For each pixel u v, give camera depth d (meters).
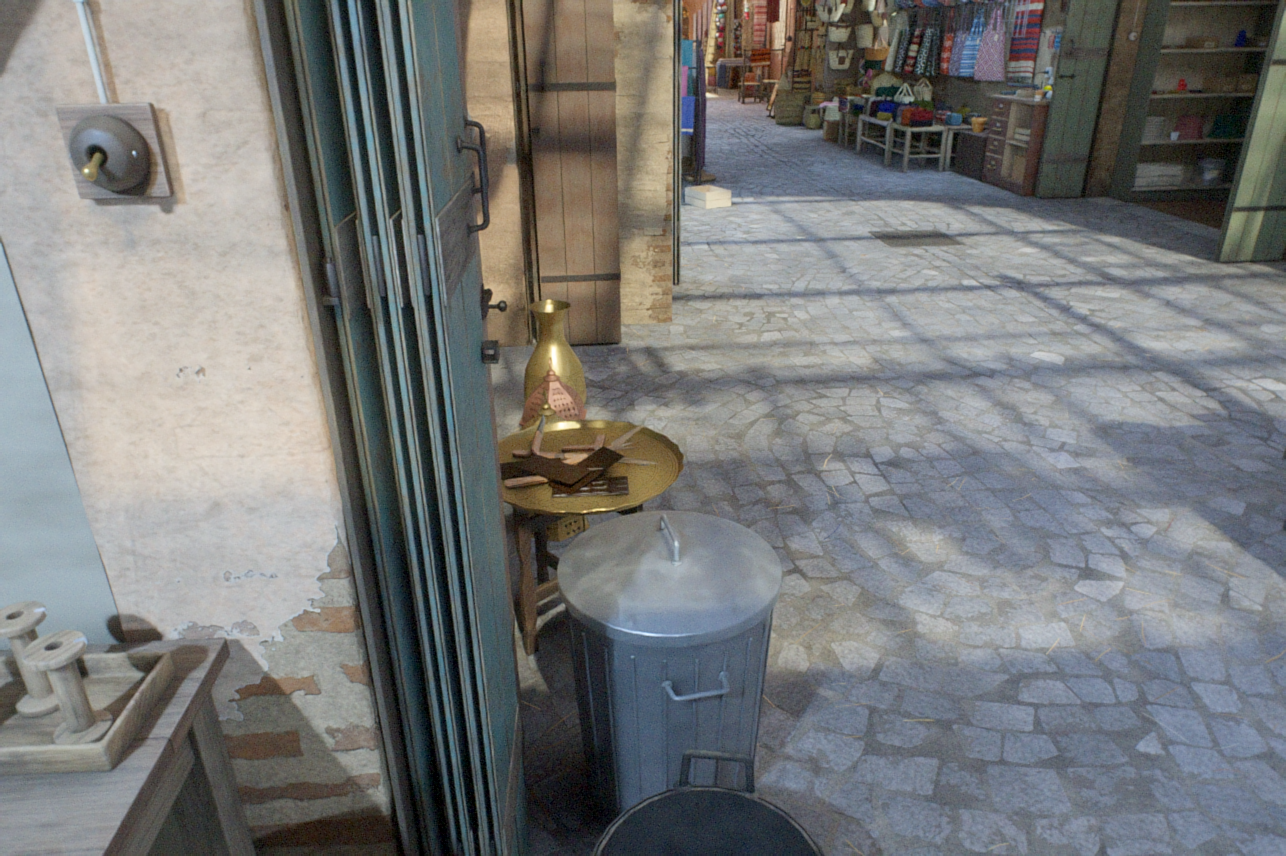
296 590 0.945
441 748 1.146
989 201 7.674
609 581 1.513
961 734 1.895
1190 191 7.536
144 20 0.717
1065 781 1.775
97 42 0.720
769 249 6.112
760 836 1.410
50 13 0.708
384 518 0.983
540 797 1.754
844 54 13.376
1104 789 1.753
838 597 2.358
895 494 2.878
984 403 3.558
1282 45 5.043
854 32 13.472
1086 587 2.384
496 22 3.700
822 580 2.436
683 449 3.209
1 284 0.787
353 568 0.961
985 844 1.639
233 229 0.788
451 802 1.188
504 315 4.220
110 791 0.753
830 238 6.399
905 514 2.756
